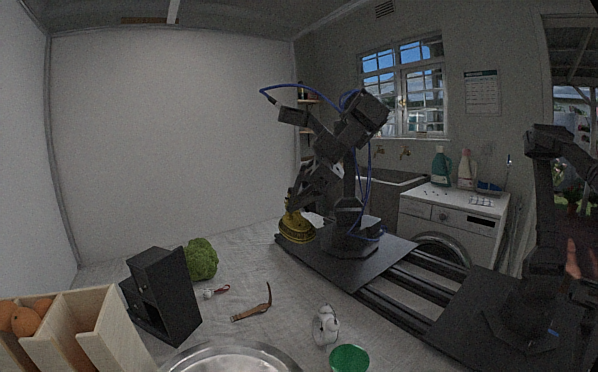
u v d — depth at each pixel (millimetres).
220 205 1052
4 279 252
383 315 483
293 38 1070
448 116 1413
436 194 1205
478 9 978
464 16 1081
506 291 405
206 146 971
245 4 1782
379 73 1957
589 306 96
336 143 336
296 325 494
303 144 2591
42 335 157
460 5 1071
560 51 1323
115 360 197
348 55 2084
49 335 171
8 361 110
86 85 646
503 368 225
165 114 849
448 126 1430
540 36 696
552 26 672
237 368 295
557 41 1189
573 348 166
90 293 263
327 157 340
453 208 1008
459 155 1399
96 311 269
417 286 537
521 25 779
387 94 1960
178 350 409
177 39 809
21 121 404
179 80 853
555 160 3110
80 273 665
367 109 309
